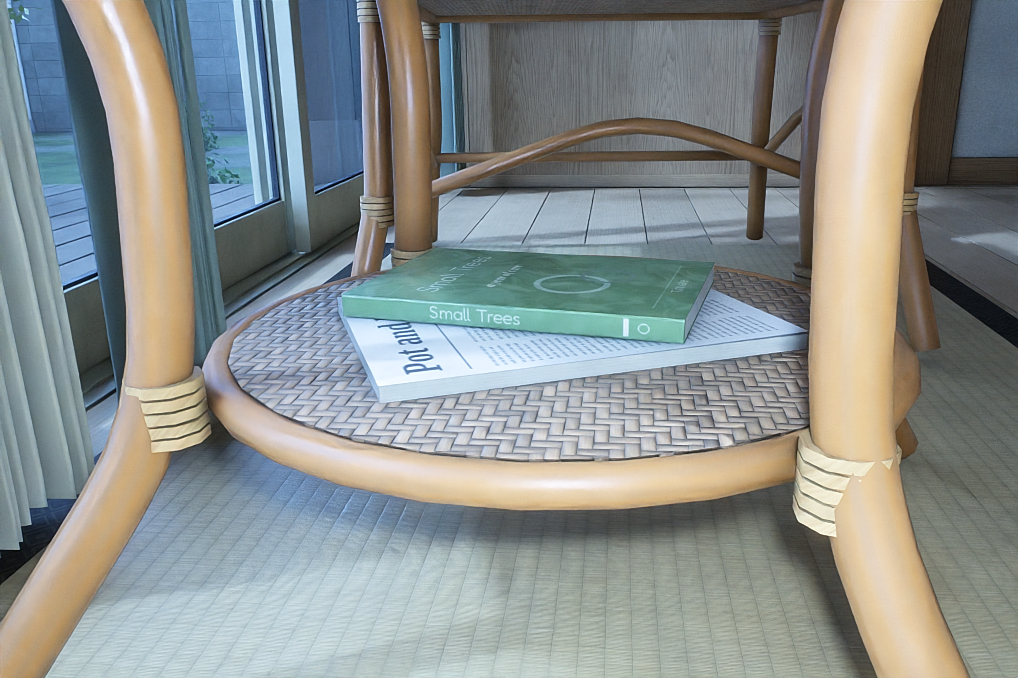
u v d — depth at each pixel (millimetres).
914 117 861
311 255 1483
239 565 560
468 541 584
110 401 853
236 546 583
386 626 497
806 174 560
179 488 664
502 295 471
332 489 658
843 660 462
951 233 1576
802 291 555
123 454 388
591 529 596
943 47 2048
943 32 2038
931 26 268
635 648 475
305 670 462
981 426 749
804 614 501
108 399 858
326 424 363
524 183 2227
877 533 303
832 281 296
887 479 304
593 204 1963
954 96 2077
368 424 362
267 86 1394
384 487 332
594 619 500
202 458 714
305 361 441
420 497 328
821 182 294
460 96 2109
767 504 625
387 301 471
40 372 577
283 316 520
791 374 411
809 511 318
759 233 1490
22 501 561
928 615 299
